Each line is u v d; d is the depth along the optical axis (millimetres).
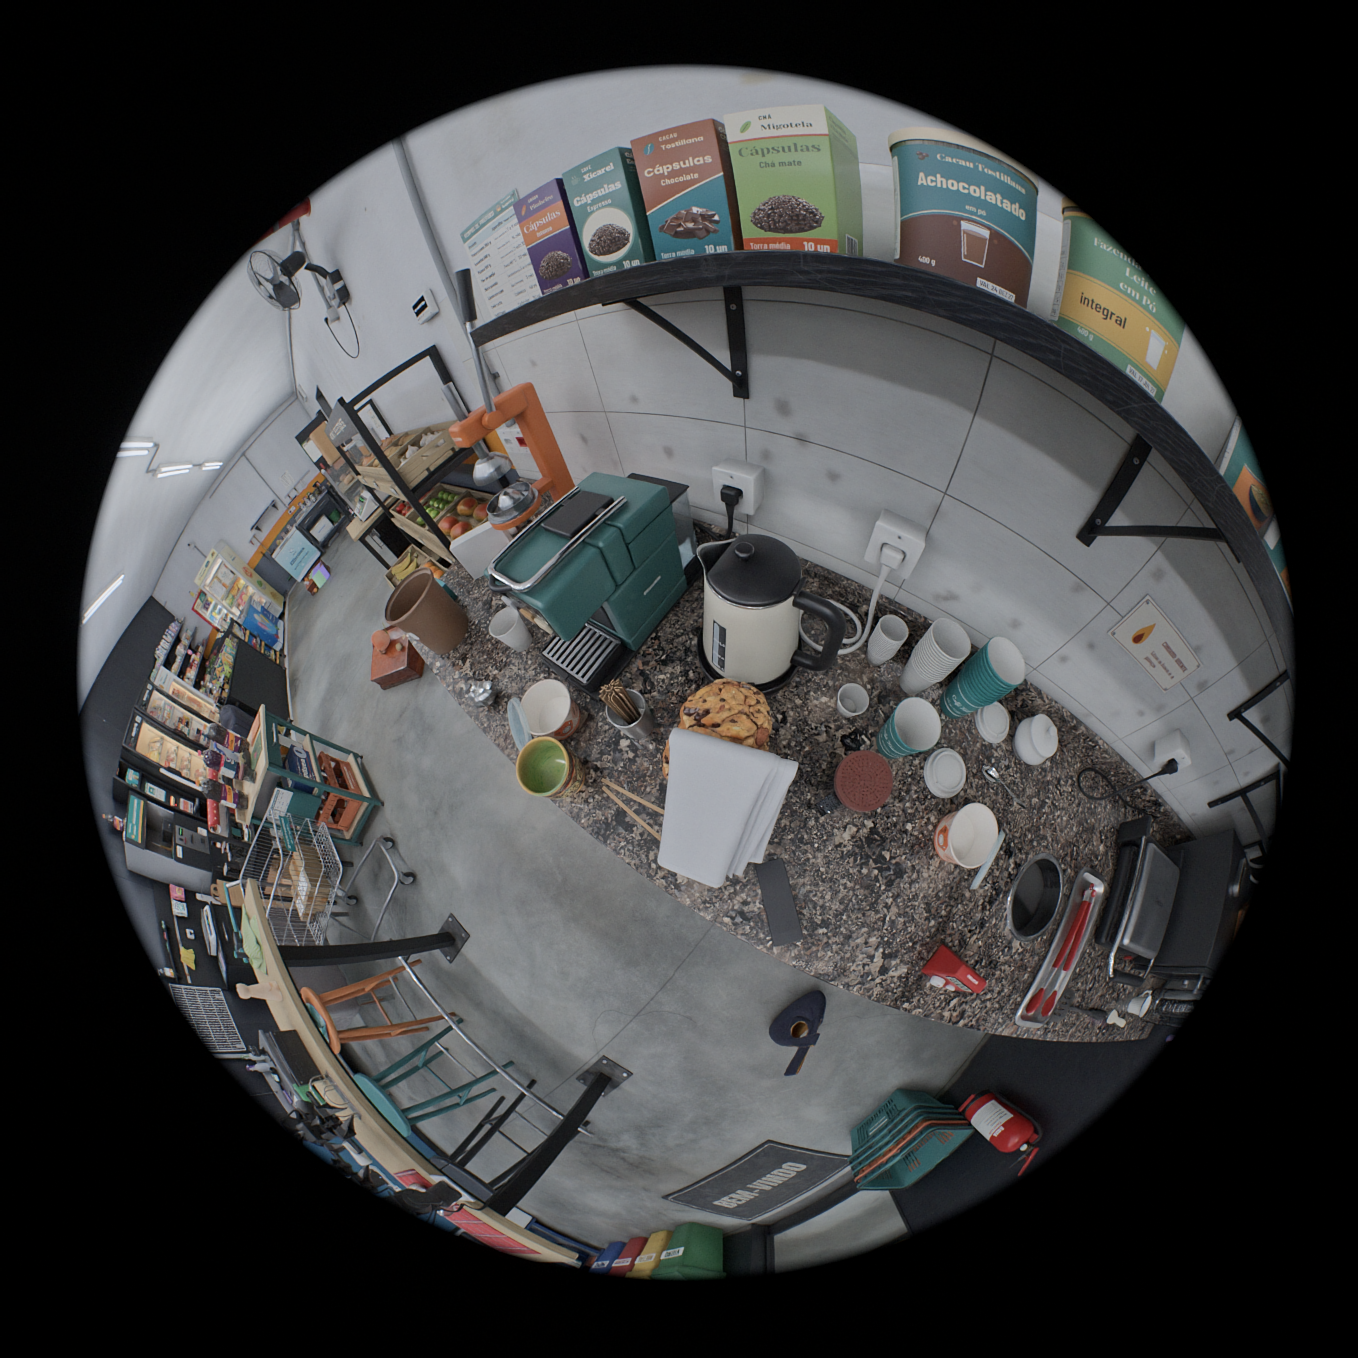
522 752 476
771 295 229
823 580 580
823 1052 747
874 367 250
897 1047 672
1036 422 167
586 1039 879
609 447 620
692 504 646
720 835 371
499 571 424
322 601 2800
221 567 1819
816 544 549
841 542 510
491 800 1441
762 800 343
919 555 386
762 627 413
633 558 479
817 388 317
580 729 575
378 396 861
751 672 503
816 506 483
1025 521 264
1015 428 192
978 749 454
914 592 488
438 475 754
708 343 329
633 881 1223
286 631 2844
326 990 533
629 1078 765
